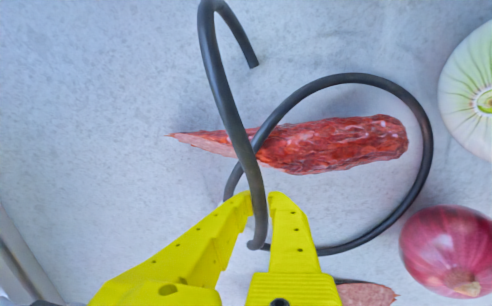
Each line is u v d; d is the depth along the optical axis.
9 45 0.156
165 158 0.189
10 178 0.204
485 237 0.151
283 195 0.110
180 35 0.151
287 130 0.153
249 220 0.212
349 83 0.151
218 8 0.111
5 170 0.200
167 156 0.189
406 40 0.147
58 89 0.168
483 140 0.116
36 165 0.197
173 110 0.173
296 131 0.152
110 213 0.216
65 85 0.167
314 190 0.197
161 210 0.212
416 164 0.184
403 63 0.153
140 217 0.216
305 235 0.084
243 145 0.095
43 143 0.188
